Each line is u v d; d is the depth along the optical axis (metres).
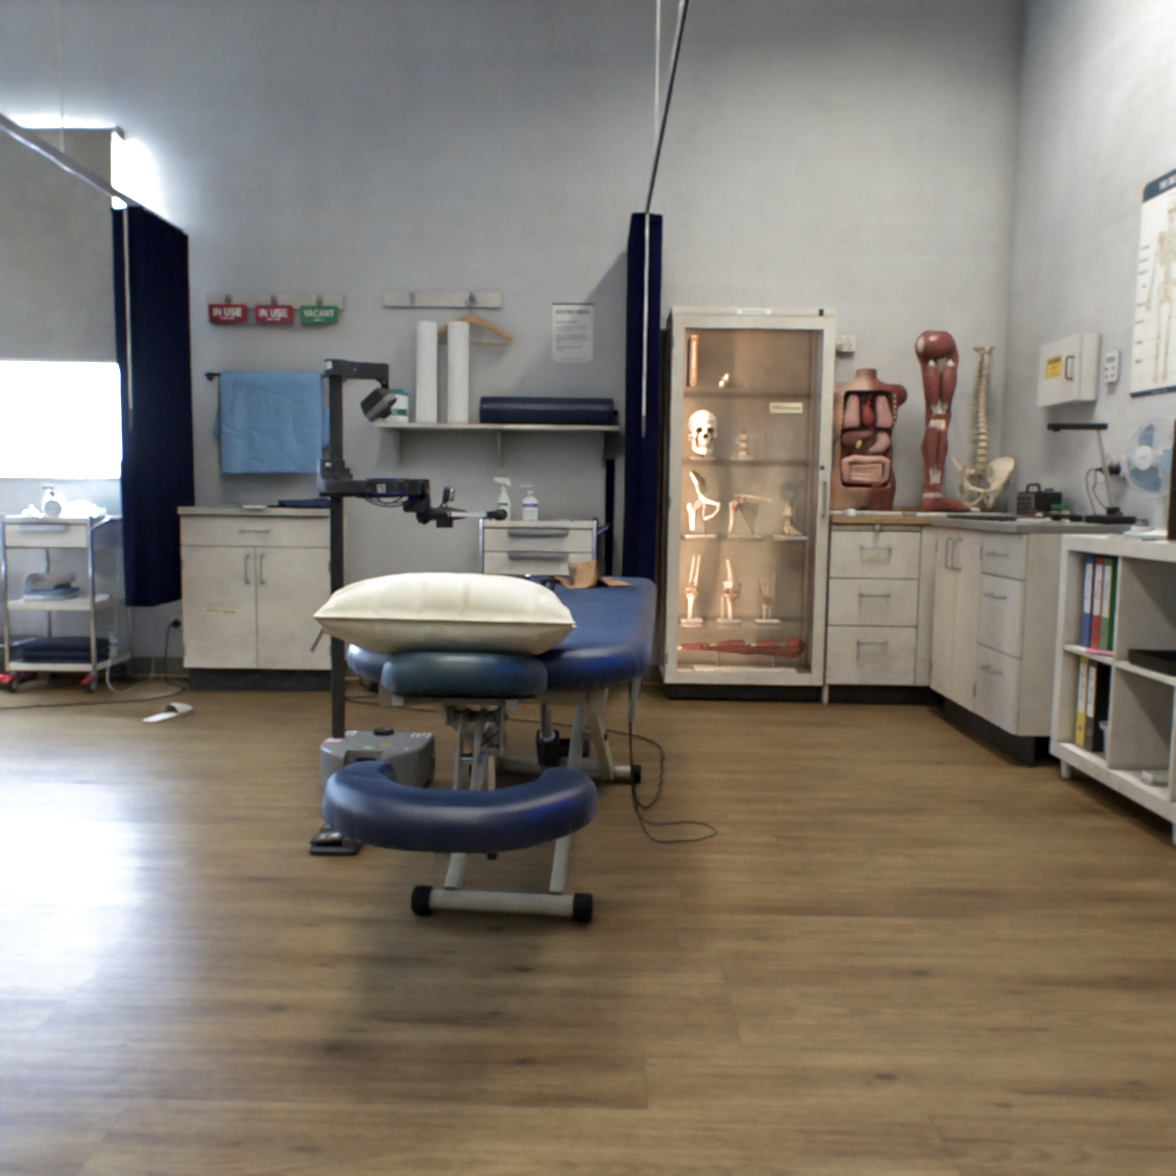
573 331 5.113
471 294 5.085
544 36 4.984
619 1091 1.675
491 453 5.176
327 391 5.156
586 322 5.108
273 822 3.008
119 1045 1.793
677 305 5.097
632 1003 1.966
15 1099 1.631
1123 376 3.957
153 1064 1.736
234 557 4.860
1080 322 4.314
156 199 5.077
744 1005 1.964
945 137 5.007
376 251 5.089
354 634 1.763
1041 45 4.735
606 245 5.074
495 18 4.979
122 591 5.264
